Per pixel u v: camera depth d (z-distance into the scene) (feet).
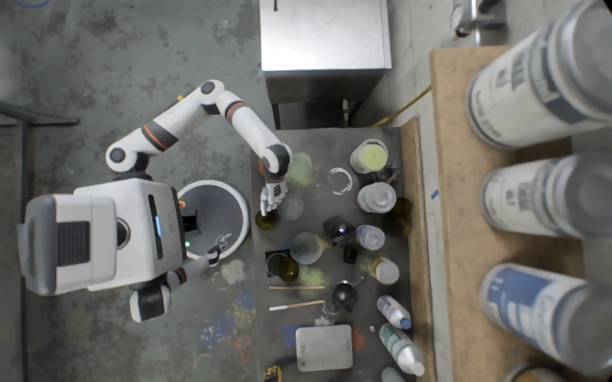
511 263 1.424
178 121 2.504
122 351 6.018
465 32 1.981
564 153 1.478
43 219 1.522
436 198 2.876
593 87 0.950
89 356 5.981
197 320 6.129
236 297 6.197
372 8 3.277
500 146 1.445
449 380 2.790
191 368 6.064
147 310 2.398
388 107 4.137
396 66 3.766
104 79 6.337
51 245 1.533
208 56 6.481
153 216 2.448
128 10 6.455
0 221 6.054
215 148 6.365
